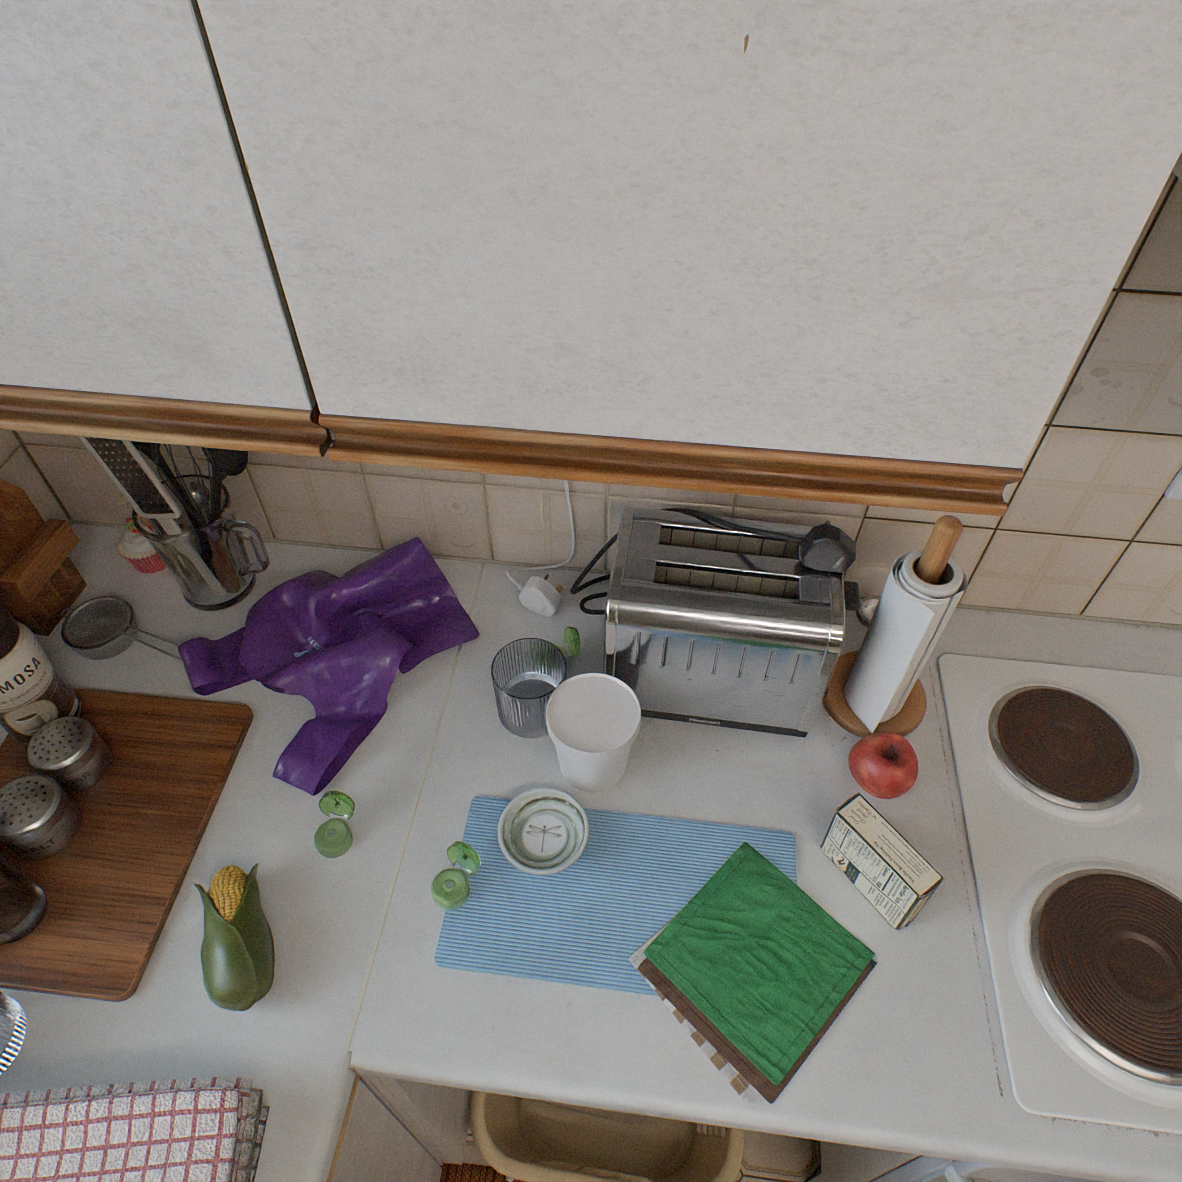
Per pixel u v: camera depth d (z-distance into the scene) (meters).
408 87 0.444
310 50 0.436
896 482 0.615
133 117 0.473
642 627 0.879
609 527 1.100
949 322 0.505
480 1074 0.767
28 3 0.436
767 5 0.397
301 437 0.649
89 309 0.574
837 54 0.409
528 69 0.430
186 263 0.538
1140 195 0.439
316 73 0.444
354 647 0.999
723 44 0.411
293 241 0.518
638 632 0.885
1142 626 1.108
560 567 1.167
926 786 0.956
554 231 0.492
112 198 0.511
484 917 0.854
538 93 0.438
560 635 1.094
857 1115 0.746
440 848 0.905
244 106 0.461
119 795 0.931
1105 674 1.048
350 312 0.550
